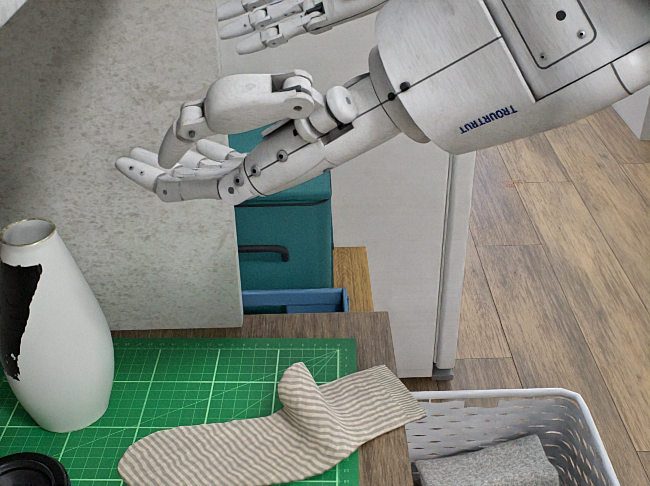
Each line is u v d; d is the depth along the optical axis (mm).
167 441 589
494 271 2302
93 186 629
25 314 539
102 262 668
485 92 348
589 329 2079
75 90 585
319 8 631
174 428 600
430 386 1911
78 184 627
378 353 677
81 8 553
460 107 355
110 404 627
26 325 542
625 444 1750
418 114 361
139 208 640
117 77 580
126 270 672
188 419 613
